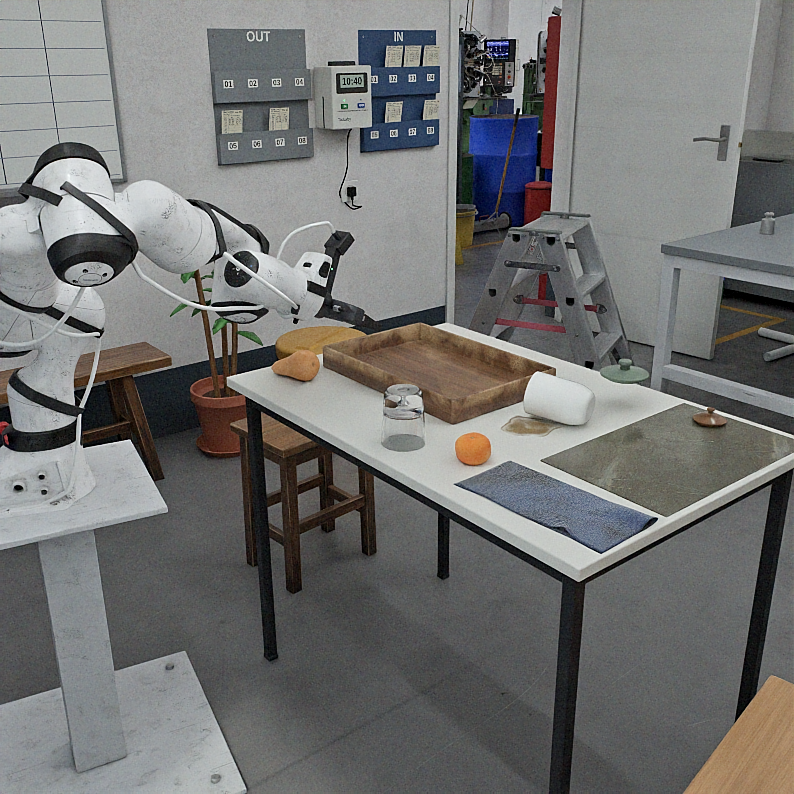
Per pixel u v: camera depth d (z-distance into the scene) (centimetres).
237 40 321.2
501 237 711.1
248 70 324.3
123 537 275.6
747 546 267.1
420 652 221.4
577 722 198.0
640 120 418.6
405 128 375.7
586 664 216.6
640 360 427.0
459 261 621.0
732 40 378.6
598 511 135.4
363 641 225.7
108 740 184.8
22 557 265.4
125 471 174.3
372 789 180.7
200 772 183.9
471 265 619.6
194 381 349.4
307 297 161.9
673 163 412.0
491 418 170.7
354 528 279.2
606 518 133.4
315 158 355.6
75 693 177.8
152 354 307.1
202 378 351.3
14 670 216.9
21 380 155.8
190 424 353.7
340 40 347.8
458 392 181.7
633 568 256.2
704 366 418.0
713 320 417.4
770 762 126.9
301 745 192.3
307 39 338.8
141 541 273.2
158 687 208.5
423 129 381.8
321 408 176.4
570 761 139.4
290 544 240.0
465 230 672.2
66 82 288.1
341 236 169.2
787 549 265.3
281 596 244.7
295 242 360.7
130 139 307.3
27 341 152.1
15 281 134.2
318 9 338.2
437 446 158.9
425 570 256.2
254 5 321.9
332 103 339.2
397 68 364.7
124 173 307.4
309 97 343.0
